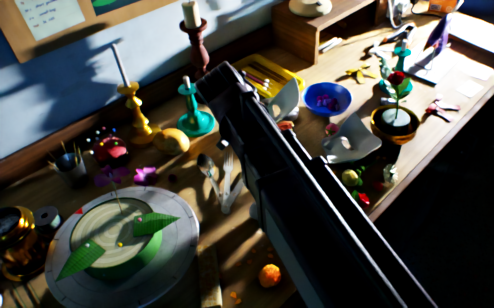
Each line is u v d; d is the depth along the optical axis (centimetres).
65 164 92.1
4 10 75.4
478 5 166.5
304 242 42.5
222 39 122.3
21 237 70.8
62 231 76.6
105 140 96.4
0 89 82.5
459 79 124.9
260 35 131.7
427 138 105.9
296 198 46.6
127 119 108.5
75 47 90.0
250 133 56.6
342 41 140.0
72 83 93.6
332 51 135.3
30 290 75.0
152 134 103.4
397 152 102.1
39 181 93.8
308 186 44.3
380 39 141.3
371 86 121.7
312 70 127.3
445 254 178.9
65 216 87.0
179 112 112.1
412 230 161.3
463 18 153.3
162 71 111.4
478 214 194.4
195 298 74.5
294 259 43.4
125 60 101.1
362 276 39.5
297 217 44.7
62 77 91.2
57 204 89.2
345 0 132.3
